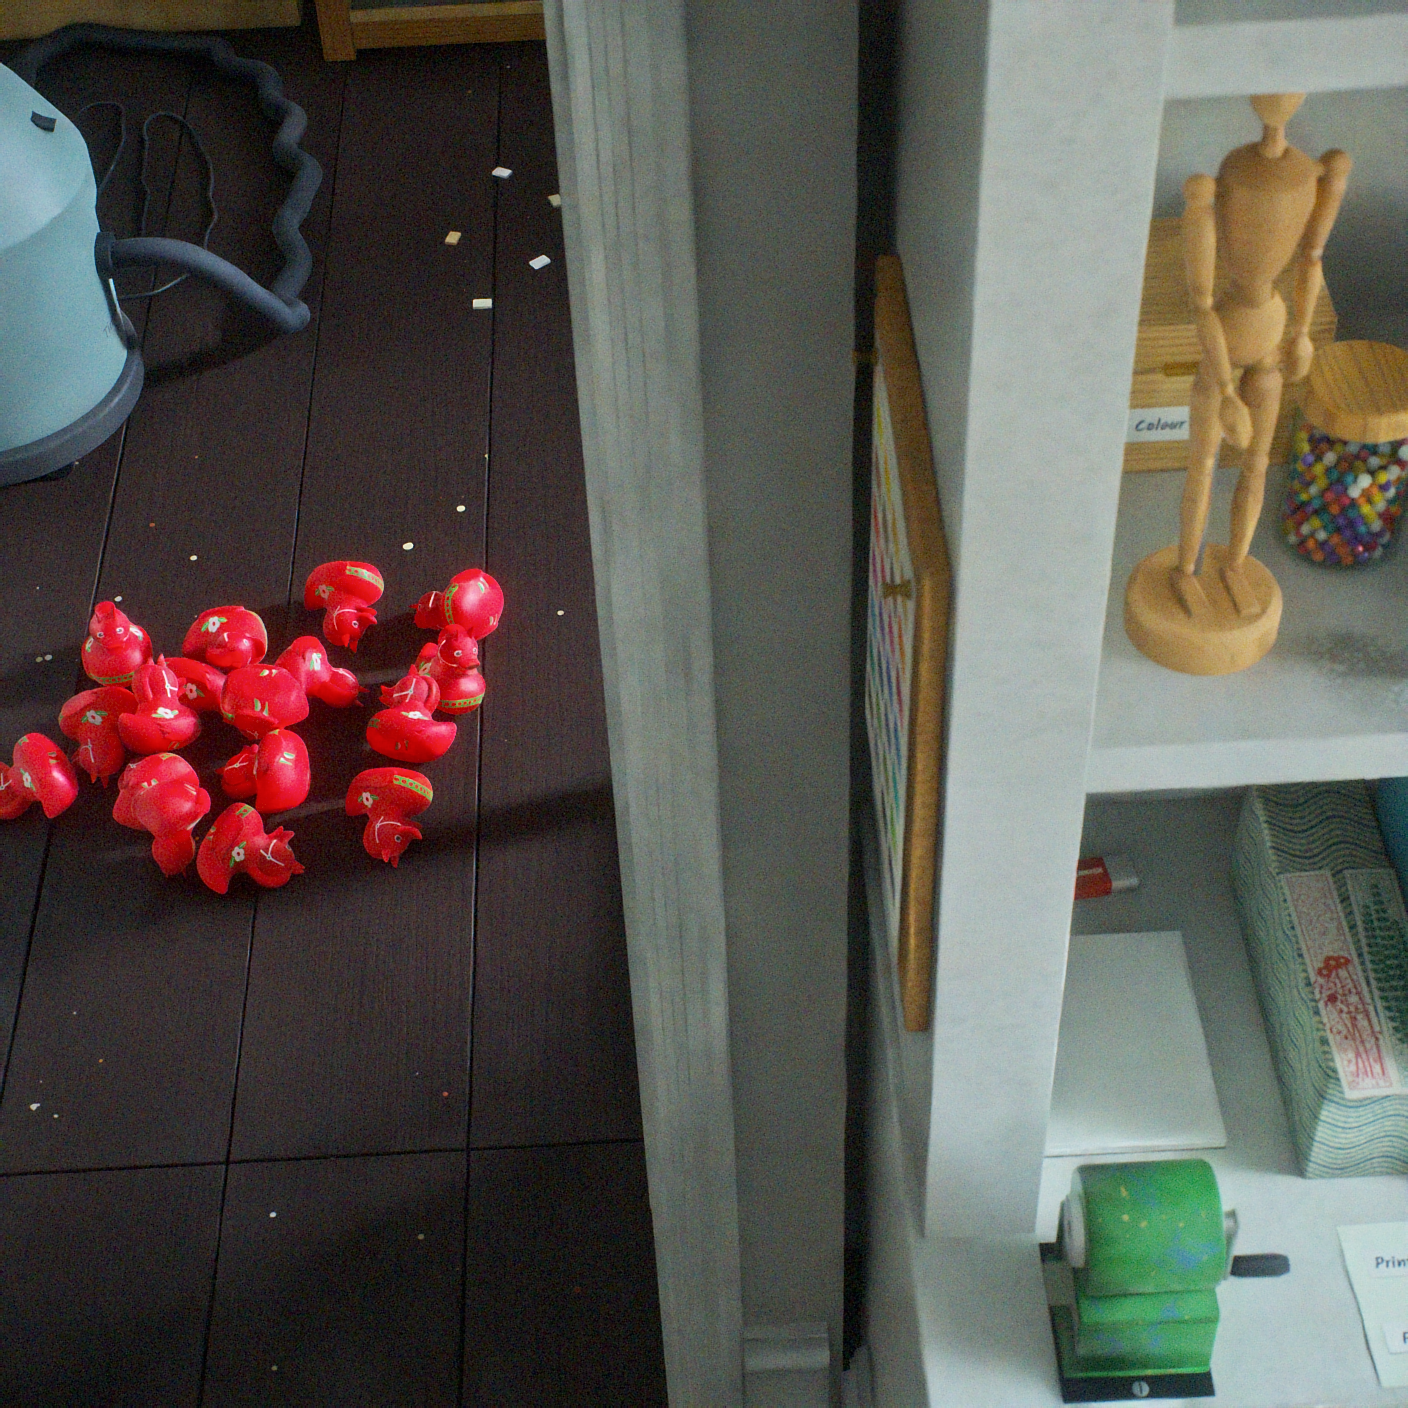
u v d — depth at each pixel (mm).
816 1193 1761
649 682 1369
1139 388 1172
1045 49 830
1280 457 1206
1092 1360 1268
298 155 3253
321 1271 2130
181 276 3119
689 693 1367
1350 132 1217
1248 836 1448
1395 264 1274
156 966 2367
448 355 3001
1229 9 839
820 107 1131
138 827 2458
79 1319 2106
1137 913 1499
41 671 2648
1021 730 1065
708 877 1477
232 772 2489
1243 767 1096
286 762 2462
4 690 2630
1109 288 901
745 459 1277
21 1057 2298
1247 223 962
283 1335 2089
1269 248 970
